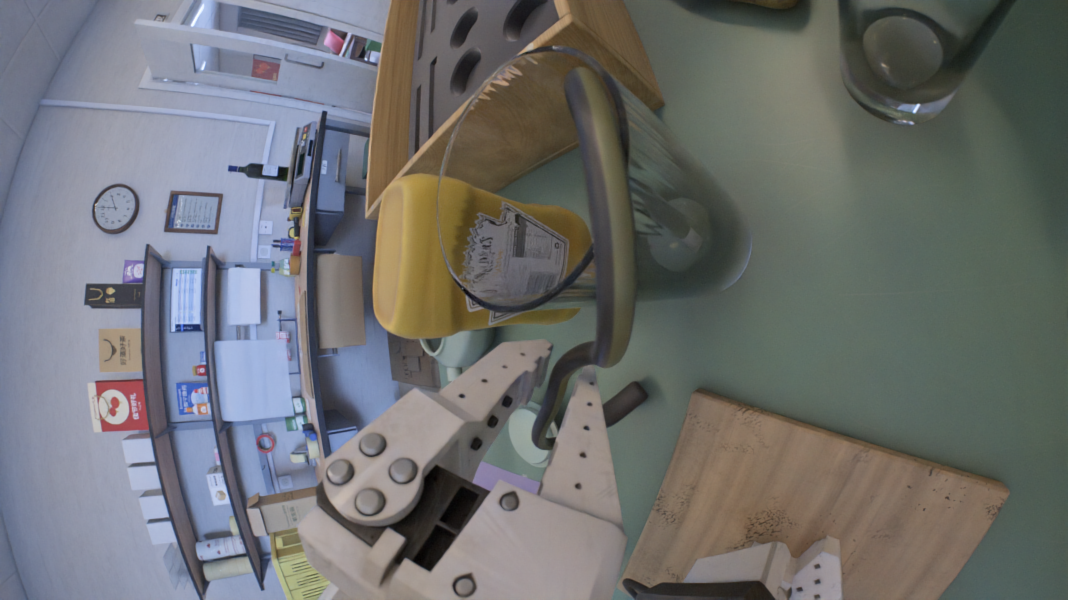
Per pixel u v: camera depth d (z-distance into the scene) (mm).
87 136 780
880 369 99
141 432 899
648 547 175
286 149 1752
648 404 196
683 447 167
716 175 165
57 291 678
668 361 188
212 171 1395
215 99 1384
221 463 1036
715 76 157
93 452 694
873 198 102
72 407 663
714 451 153
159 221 1152
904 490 75
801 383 130
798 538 109
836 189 116
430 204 120
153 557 747
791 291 136
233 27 3246
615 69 151
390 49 353
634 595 154
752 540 127
